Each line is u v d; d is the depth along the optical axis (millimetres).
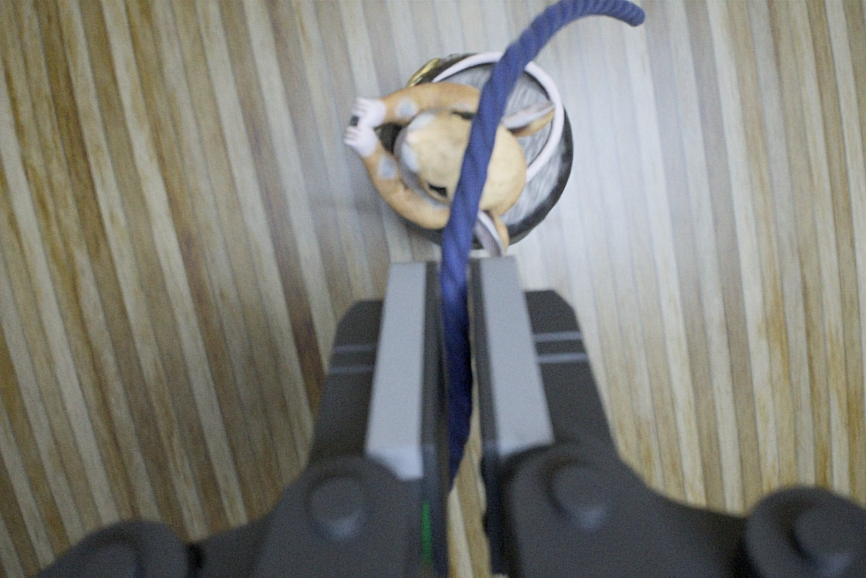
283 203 207
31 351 209
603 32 205
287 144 204
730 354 224
